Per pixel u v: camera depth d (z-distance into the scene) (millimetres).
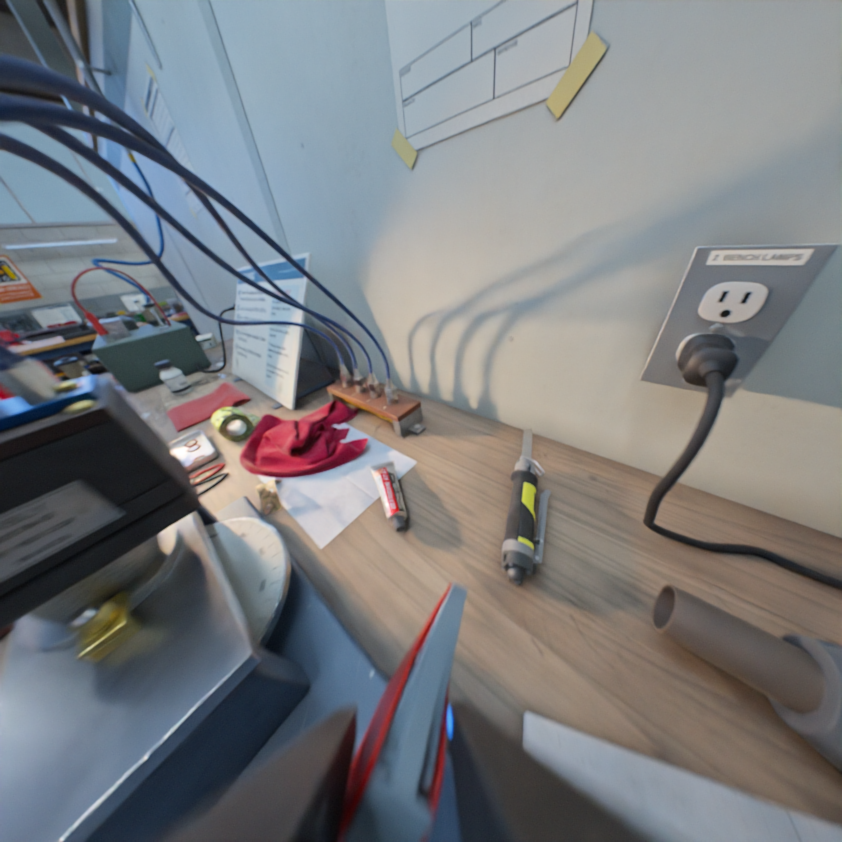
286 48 317
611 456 335
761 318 164
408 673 78
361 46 263
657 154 181
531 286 292
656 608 179
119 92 709
